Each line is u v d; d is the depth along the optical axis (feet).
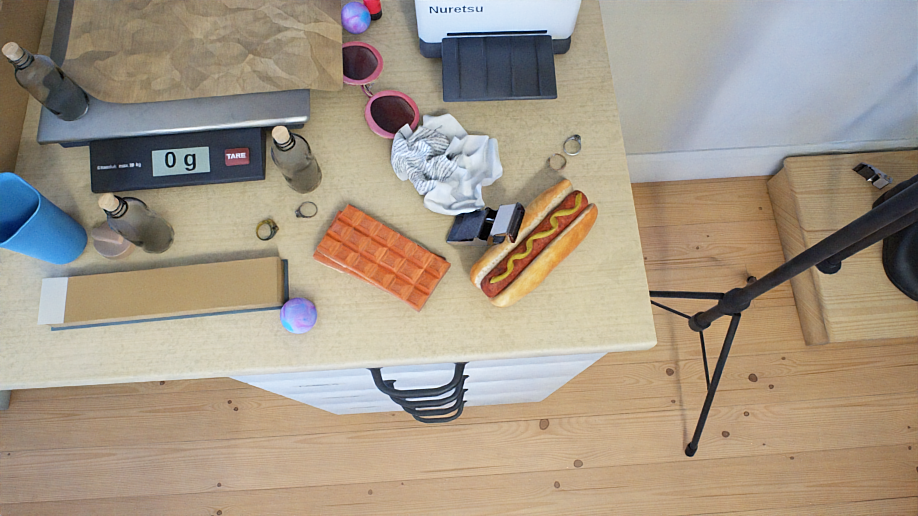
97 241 2.085
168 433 4.696
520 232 1.965
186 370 1.975
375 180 2.187
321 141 2.239
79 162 2.221
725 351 3.846
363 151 2.224
